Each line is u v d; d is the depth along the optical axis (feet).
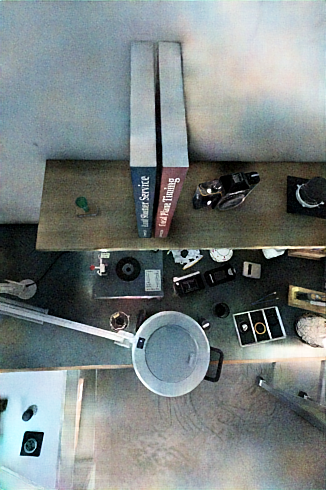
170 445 4.831
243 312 2.850
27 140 1.488
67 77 1.078
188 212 1.617
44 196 1.595
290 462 4.858
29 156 1.651
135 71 0.823
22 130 1.401
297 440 4.971
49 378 2.570
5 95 1.163
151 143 0.746
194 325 1.687
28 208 2.555
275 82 1.127
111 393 5.029
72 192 1.613
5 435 2.410
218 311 2.768
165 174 0.773
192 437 4.888
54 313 2.753
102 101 1.211
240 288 2.945
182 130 0.766
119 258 2.687
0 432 2.415
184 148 0.747
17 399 2.501
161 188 0.869
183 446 4.837
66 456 3.460
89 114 1.293
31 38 0.915
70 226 1.547
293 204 1.557
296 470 4.826
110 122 1.355
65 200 1.595
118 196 1.623
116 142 1.527
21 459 2.363
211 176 1.703
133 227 1.567
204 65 1.037
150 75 0.822
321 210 1.556
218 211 1.631
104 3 0.813
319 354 2.781
